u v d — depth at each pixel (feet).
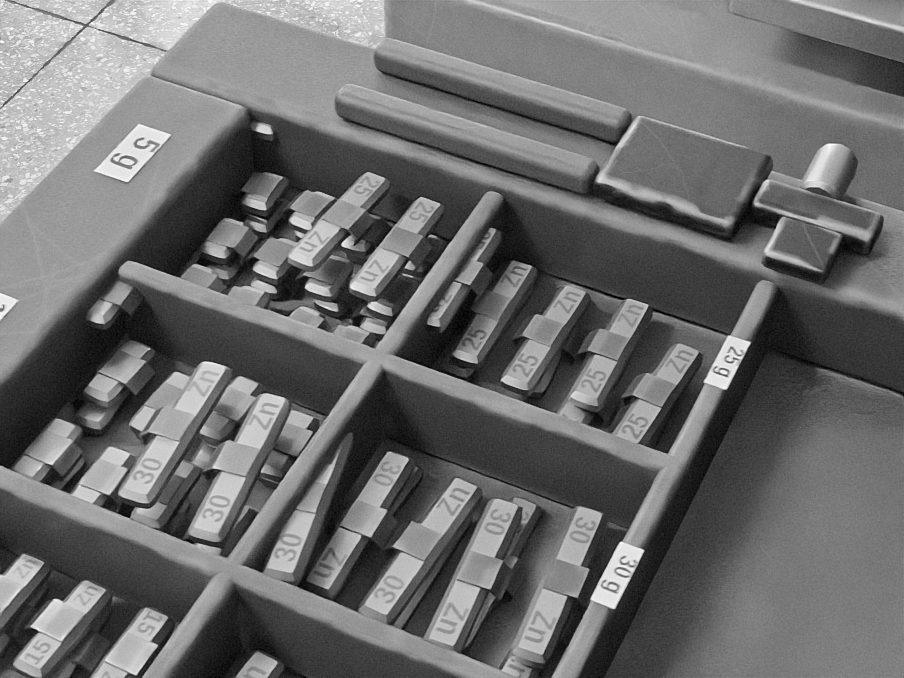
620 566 1.817
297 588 1.795
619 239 2.177
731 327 2.190
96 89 7.113
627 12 4.026
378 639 1.755
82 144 2.239
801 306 2.119
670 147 2.193
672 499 1.890
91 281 2.077
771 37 3.971
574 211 2.182
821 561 1.978
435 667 1.738
